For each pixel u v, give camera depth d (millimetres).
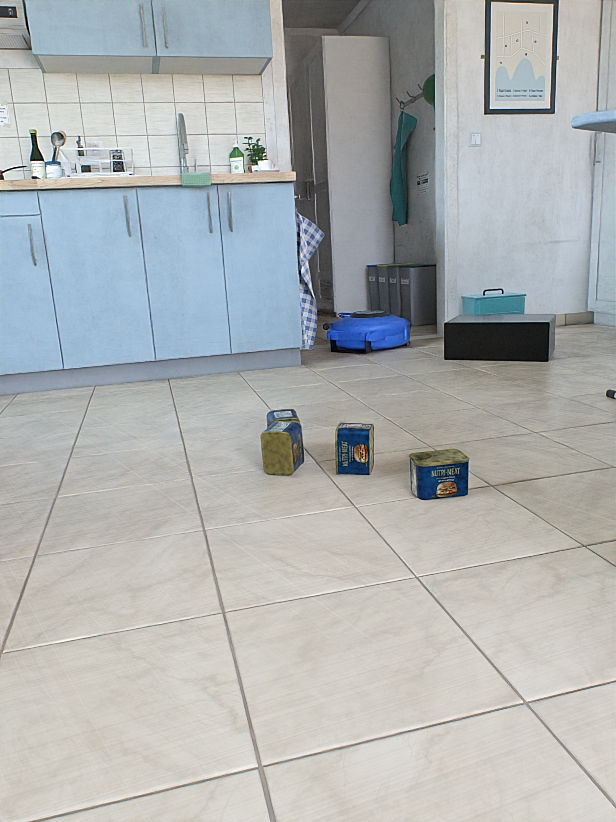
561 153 3846
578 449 1720
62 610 1067
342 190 5154
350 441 1587
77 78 3137
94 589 1129
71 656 940
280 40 3313
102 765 733
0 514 1497
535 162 3818
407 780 689
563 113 3793
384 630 960
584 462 1620
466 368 2901
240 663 902
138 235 2822
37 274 2756
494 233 3854
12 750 764
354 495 1490
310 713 797
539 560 1142
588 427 1912
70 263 2779
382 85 5049
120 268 2833
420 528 1298
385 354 3398
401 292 4590
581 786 669
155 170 3315
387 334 3454
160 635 980
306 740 753
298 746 745
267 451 1640
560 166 3863
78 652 949
